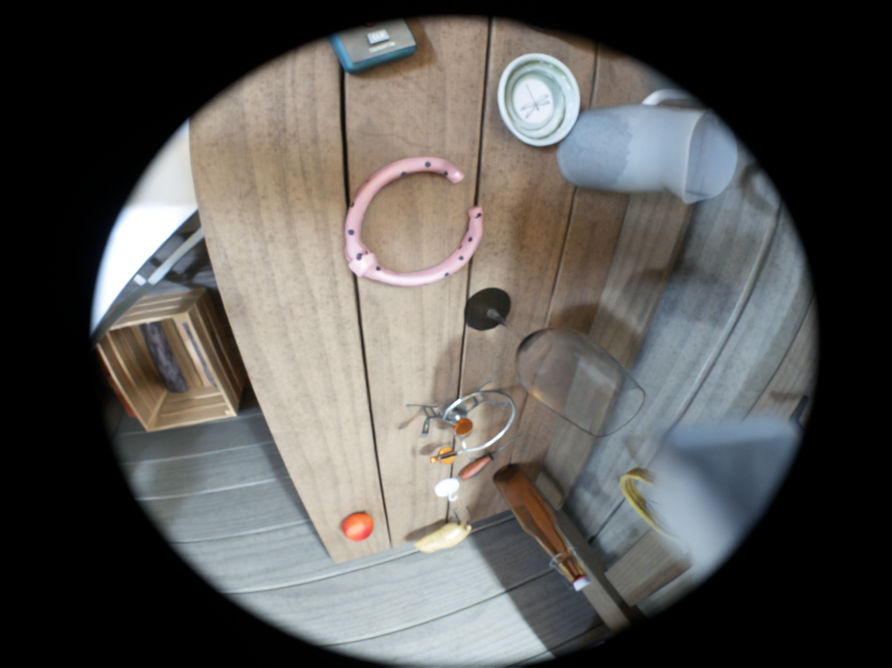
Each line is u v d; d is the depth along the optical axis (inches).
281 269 11.76
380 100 9.90
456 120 11.16
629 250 16.70
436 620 23.03
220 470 34.70
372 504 22.16
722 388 14.89
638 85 12.65
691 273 15.55
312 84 8.86
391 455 19.95
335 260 12.38
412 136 10.95
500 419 22.24
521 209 14.20
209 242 10.26
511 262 15.55
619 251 17.33
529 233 15.04
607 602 20.55
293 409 15.34
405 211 12.38
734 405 14.37
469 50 9.83
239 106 8.37
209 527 28.05
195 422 38.55
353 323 14.13
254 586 23.59
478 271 15.12
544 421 24.60
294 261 11.80
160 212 13.47
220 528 28.21
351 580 25.59
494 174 12.86
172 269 36.03
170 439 37.79
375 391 16.68
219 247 10.48
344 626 21.78
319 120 9.58
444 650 20.66
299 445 16.71
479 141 12.28
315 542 28.49
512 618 23.34
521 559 28.32
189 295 36.24
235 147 9.05
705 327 15.35
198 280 38.07
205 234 10.08
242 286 11.51
